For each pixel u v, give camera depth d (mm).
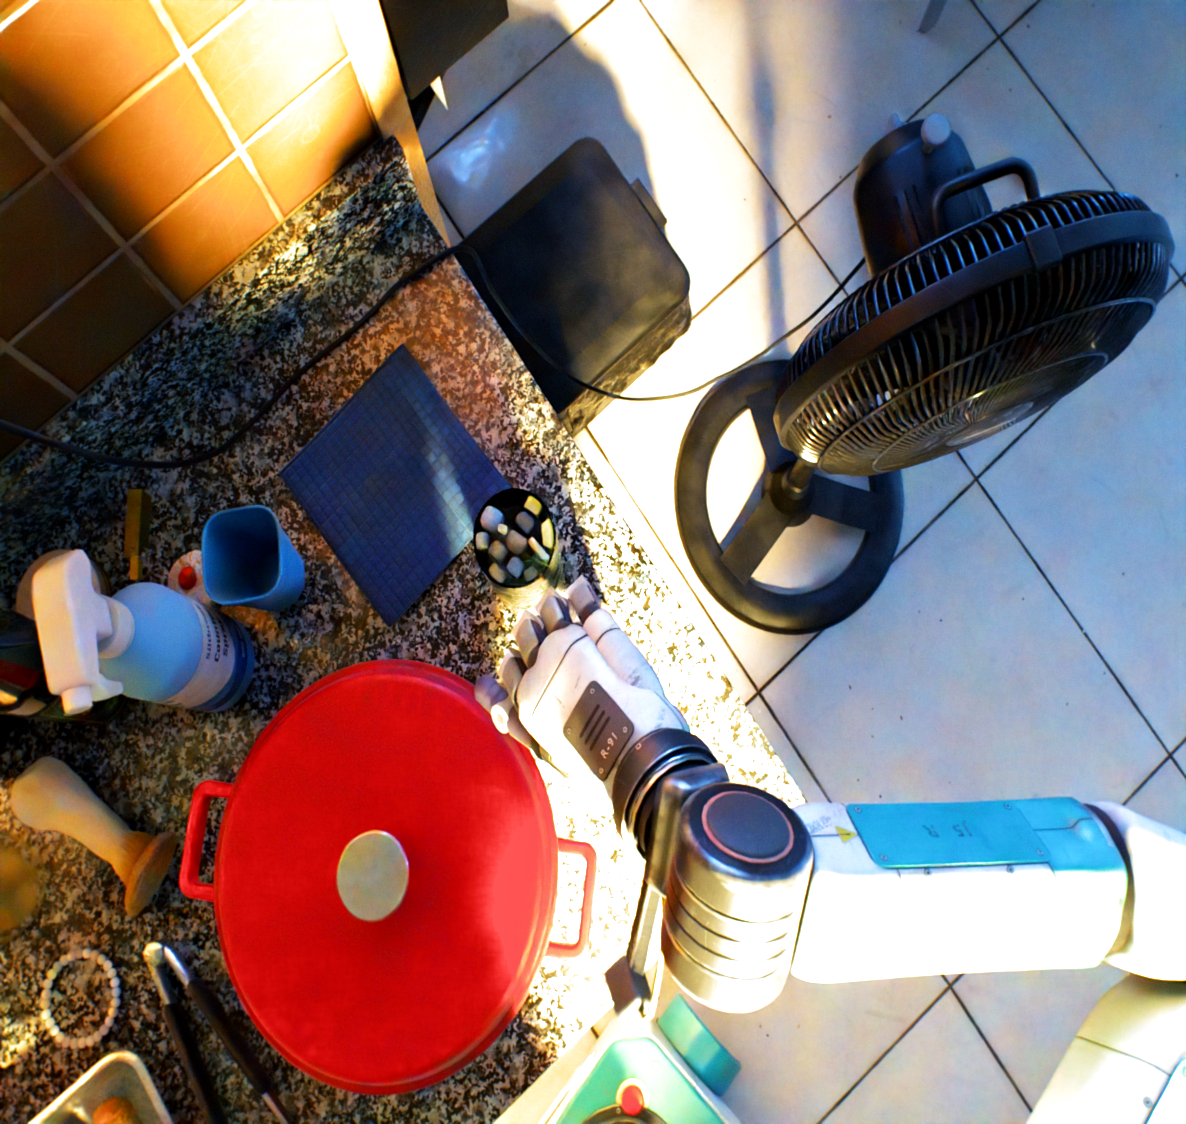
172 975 901
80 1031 894
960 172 1014
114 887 912
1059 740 1875
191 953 904
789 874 511
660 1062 1582
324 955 763
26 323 778
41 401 854
